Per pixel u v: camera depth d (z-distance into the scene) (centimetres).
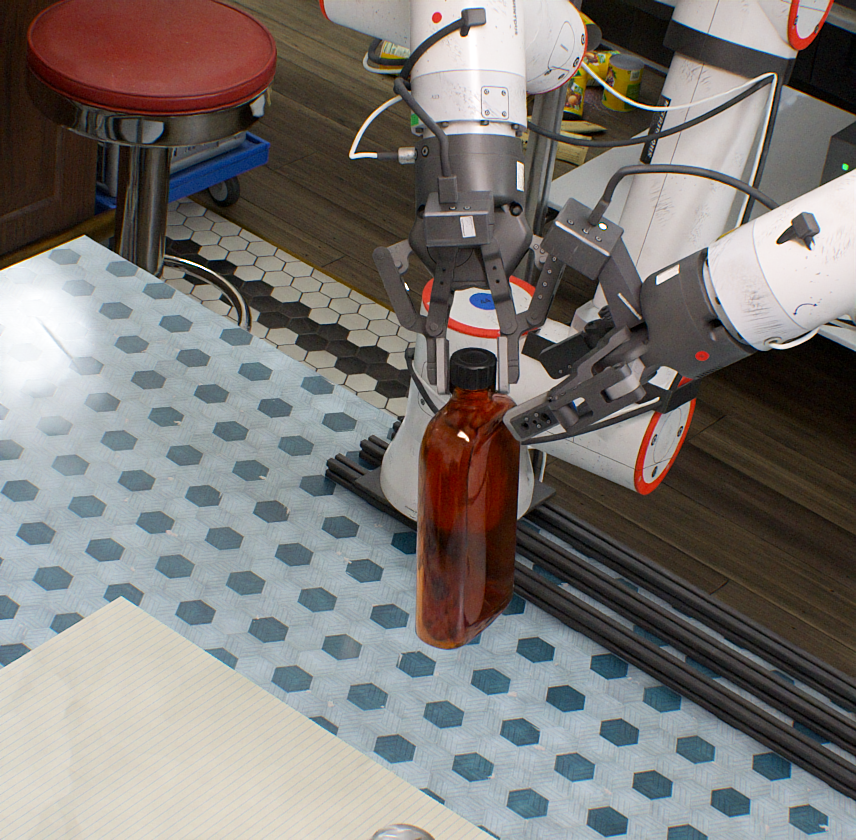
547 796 186.7
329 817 181.5
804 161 414.2
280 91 463.3
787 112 431.1
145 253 325.3
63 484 214.4
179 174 401.1
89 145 368.4
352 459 223.7
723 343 140.1
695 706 198.6
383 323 392.5
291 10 497.9
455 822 182.8
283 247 410.1
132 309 241.9
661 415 197.8
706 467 367.6
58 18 310.0
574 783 188.4
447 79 148.9
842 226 134.1
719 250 139.5
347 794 184.0
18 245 366.0
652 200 195.3
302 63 475.7
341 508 216.7
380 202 428.8
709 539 351.1
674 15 193.7
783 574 345.8
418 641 201.5
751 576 344.4
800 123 427.7
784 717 198.7
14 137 353.6
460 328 201.4
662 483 362.3
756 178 191.4
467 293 206.7
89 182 372.7
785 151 416.6
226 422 226.4
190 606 201.7
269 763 185.9
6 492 212.2
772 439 377.0
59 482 214.6
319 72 473.0
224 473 219.1
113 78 296.9
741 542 351.5
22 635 195.4
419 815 183.0
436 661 199.5
